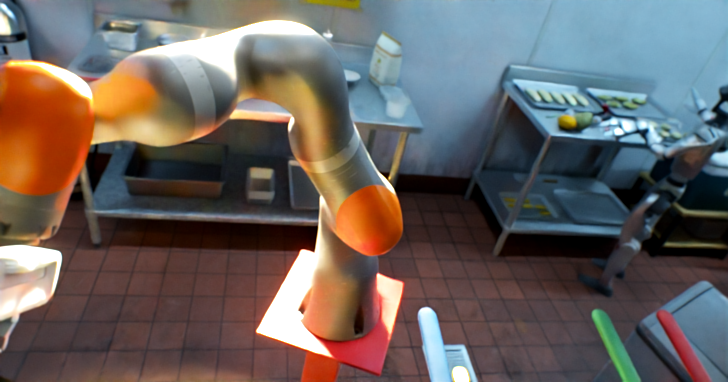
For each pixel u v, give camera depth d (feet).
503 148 10.826
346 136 3.016
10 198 1.753
